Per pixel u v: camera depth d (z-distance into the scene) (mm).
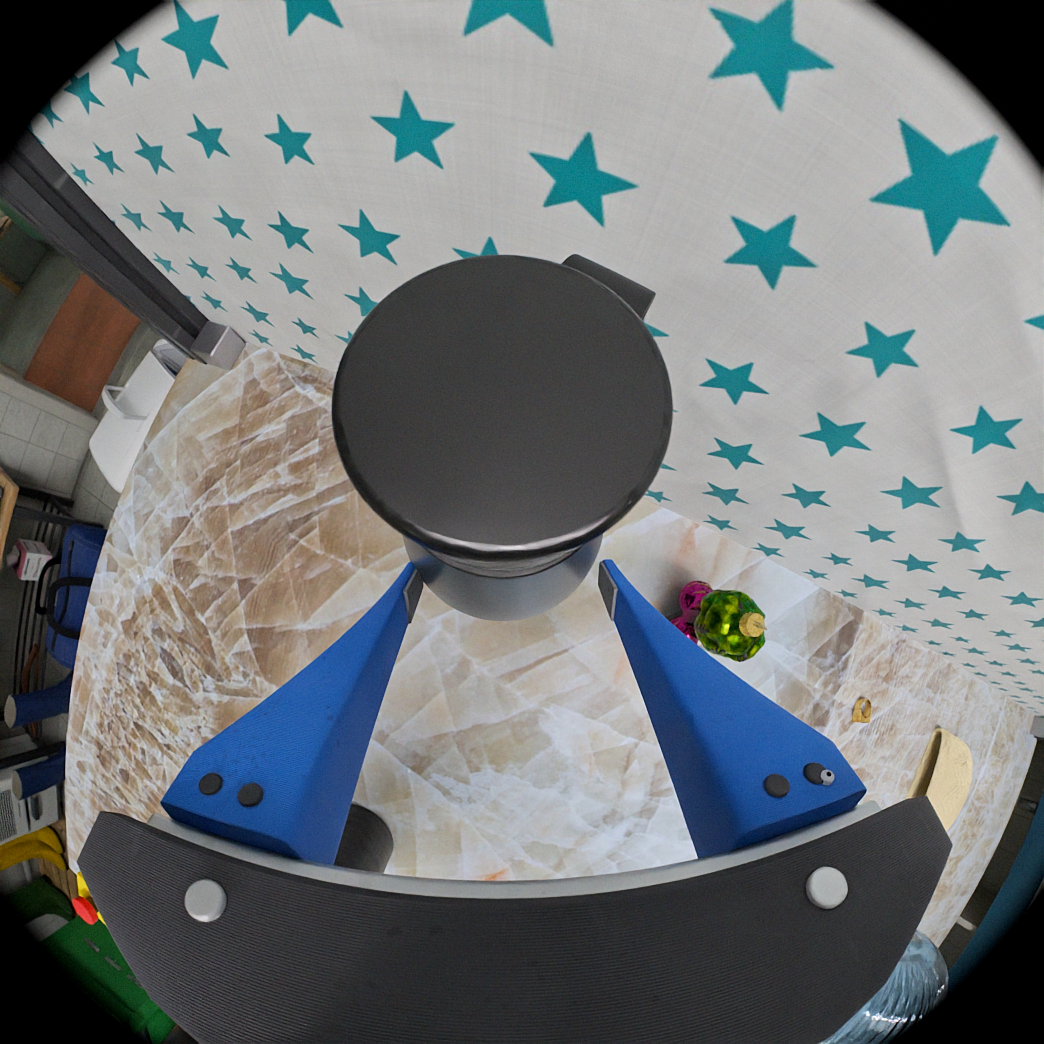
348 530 323
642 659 94
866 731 311
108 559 306
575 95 65
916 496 142
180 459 325
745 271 98
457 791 295
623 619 112
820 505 203
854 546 224
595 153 81
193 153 99
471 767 299
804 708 314
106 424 715
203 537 315
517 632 317
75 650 783
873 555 219
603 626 320
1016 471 84
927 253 55
